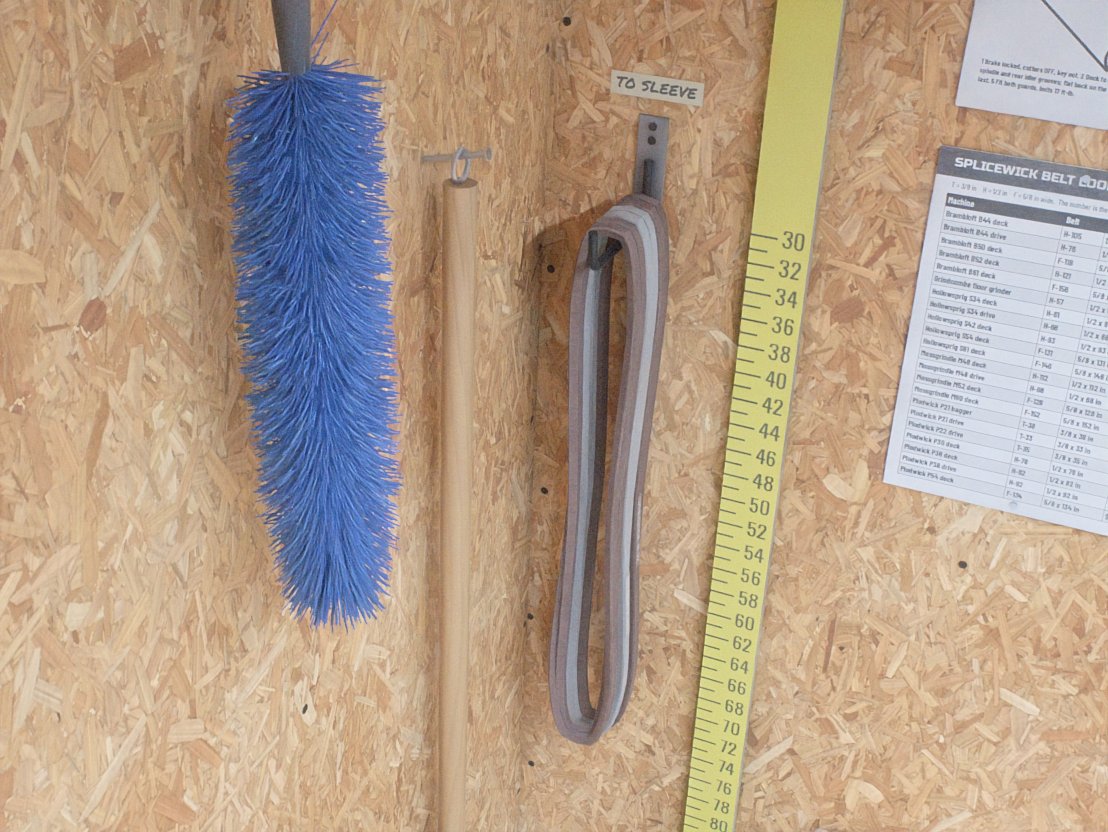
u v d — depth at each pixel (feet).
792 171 3.738
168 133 2.435
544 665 4.855
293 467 2.654
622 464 4.031
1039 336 3.685
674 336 4.131
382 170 3.172
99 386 2.411
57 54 2.146
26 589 2.349
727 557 4.318
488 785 4.802
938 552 4.071
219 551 2.883
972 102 3.514
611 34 3.832
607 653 4.302
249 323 2.551
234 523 2.913
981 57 3.463
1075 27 3.350
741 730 4.569
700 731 4.639
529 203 4.015
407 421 3.579
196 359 2.660
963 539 4.023
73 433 2.374
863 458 4.046
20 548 2.313
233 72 2.571
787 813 4.689
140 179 2.393
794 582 4.310
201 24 2.455
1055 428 3.769
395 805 4.064
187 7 2.409
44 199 2.188
